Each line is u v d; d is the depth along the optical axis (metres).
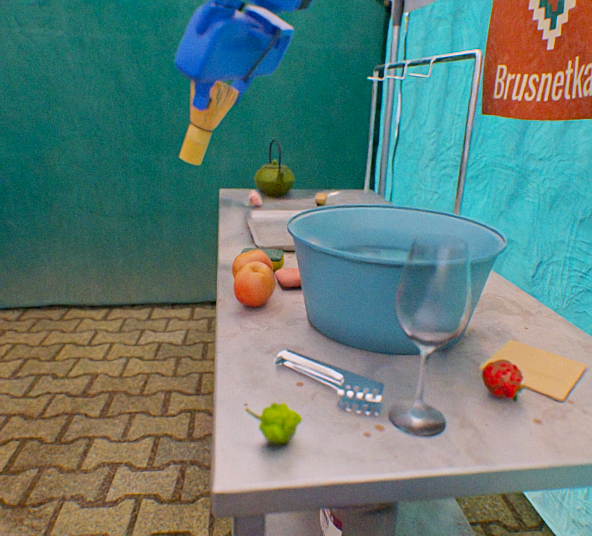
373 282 0.697
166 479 1.574
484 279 0.751
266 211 1.545
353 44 2.481
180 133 2.504
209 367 2.216
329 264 0.724
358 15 2.435
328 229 0.967
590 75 1.117
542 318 0.902
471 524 1.451
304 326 0.838
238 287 0.878
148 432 1.785
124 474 1.589
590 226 1.231
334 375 0.653
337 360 0.735
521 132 1.546
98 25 2.325
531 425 0.603
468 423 0.603
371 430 0.584
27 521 1.406
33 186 2.516
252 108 2.514
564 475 0.549
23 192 2.519
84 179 2.534
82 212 2.585
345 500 0.518
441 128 2.069
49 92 2.385
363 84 2.554
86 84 2.401
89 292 2.719
